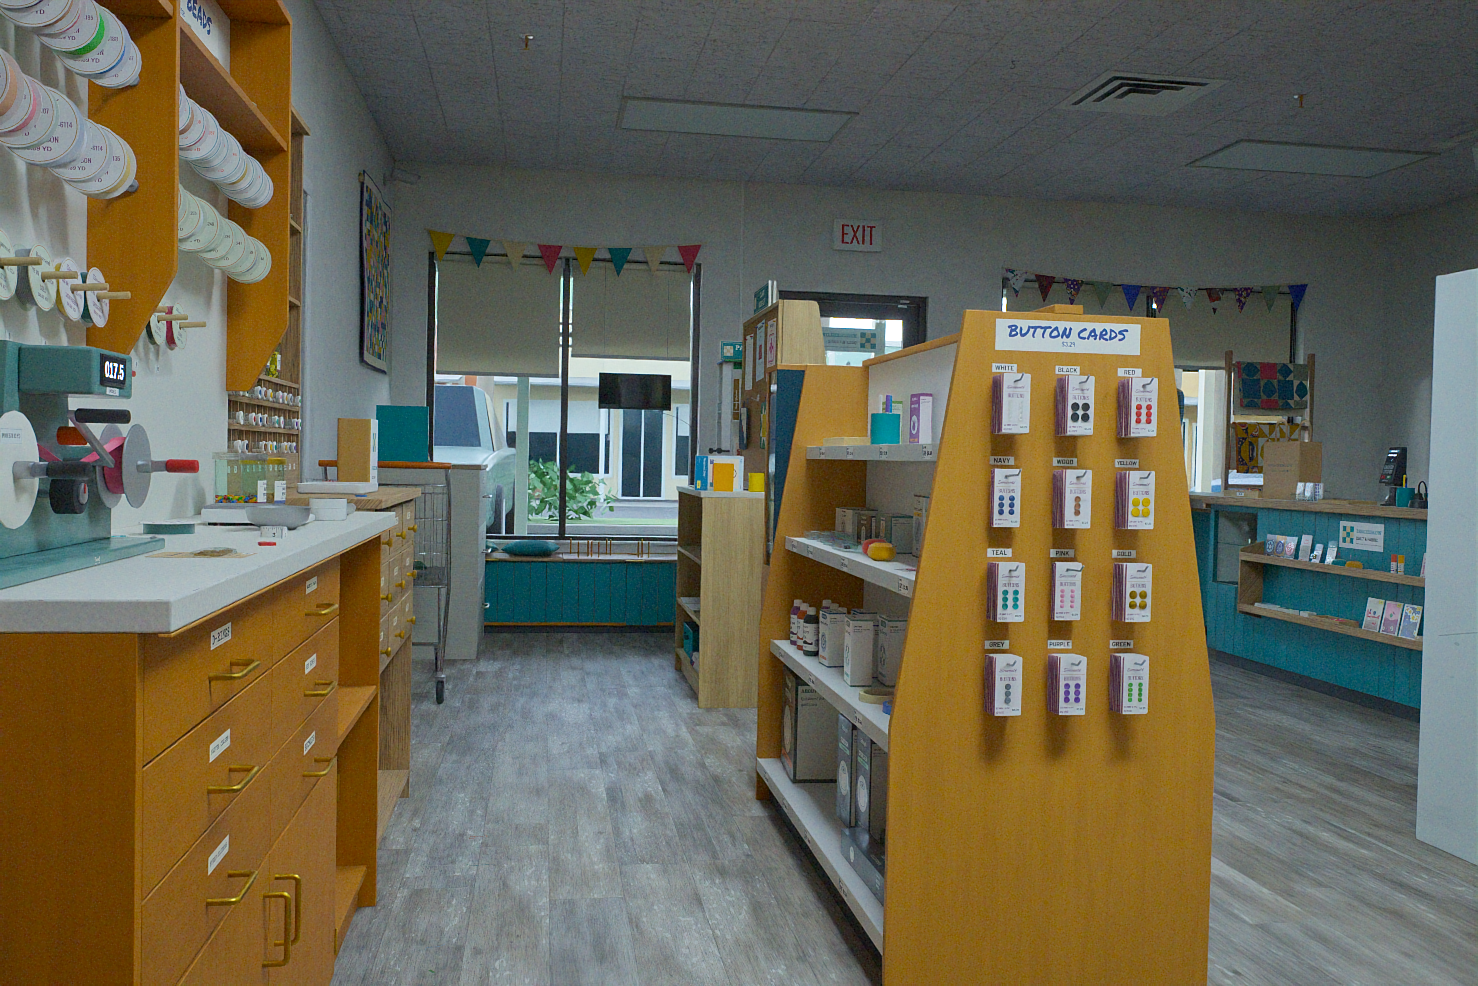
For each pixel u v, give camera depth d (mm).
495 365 7664
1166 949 2476
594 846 3330
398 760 3746
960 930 2403
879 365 3717
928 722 2380
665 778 4050
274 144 2715
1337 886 3141
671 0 4751
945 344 3077
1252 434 8143
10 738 1122
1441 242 8037
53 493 1401
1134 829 2457
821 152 7056
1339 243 8501
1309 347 8487
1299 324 8530
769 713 3817
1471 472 3375
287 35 2770
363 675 2837
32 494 1283
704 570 5180
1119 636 2440
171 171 1934
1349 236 8512
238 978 1550
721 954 2625
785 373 3814
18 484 1248
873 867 2642
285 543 1840
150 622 1139
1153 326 2432
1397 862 3346
